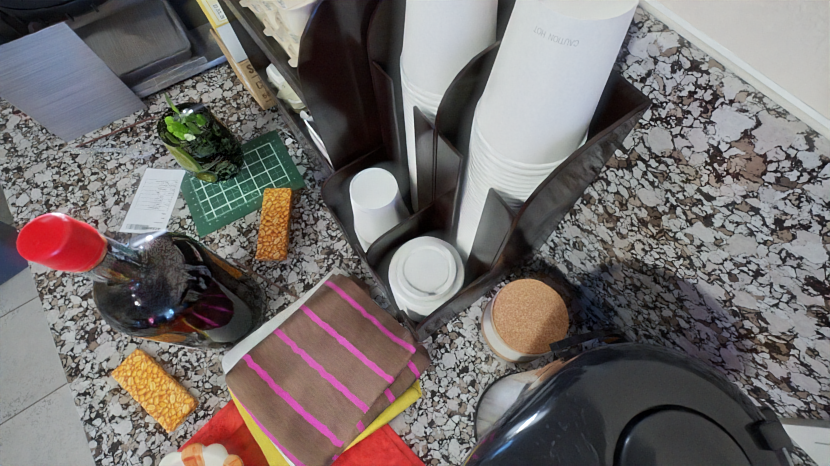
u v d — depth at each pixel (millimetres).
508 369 504
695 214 292
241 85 703
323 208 601
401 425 480
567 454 188
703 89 236
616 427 189
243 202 604
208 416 486
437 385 498
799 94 213
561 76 213
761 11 206
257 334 501
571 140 263
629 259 388
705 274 317
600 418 191
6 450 1281
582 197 394
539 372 277
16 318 1455
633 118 261
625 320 459
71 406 1332
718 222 279
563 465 187
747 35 218
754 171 238
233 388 451
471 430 477
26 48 529
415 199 545
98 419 486
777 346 298
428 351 514
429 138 345
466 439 473
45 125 617
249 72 602
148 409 477
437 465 462
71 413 1323
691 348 386
